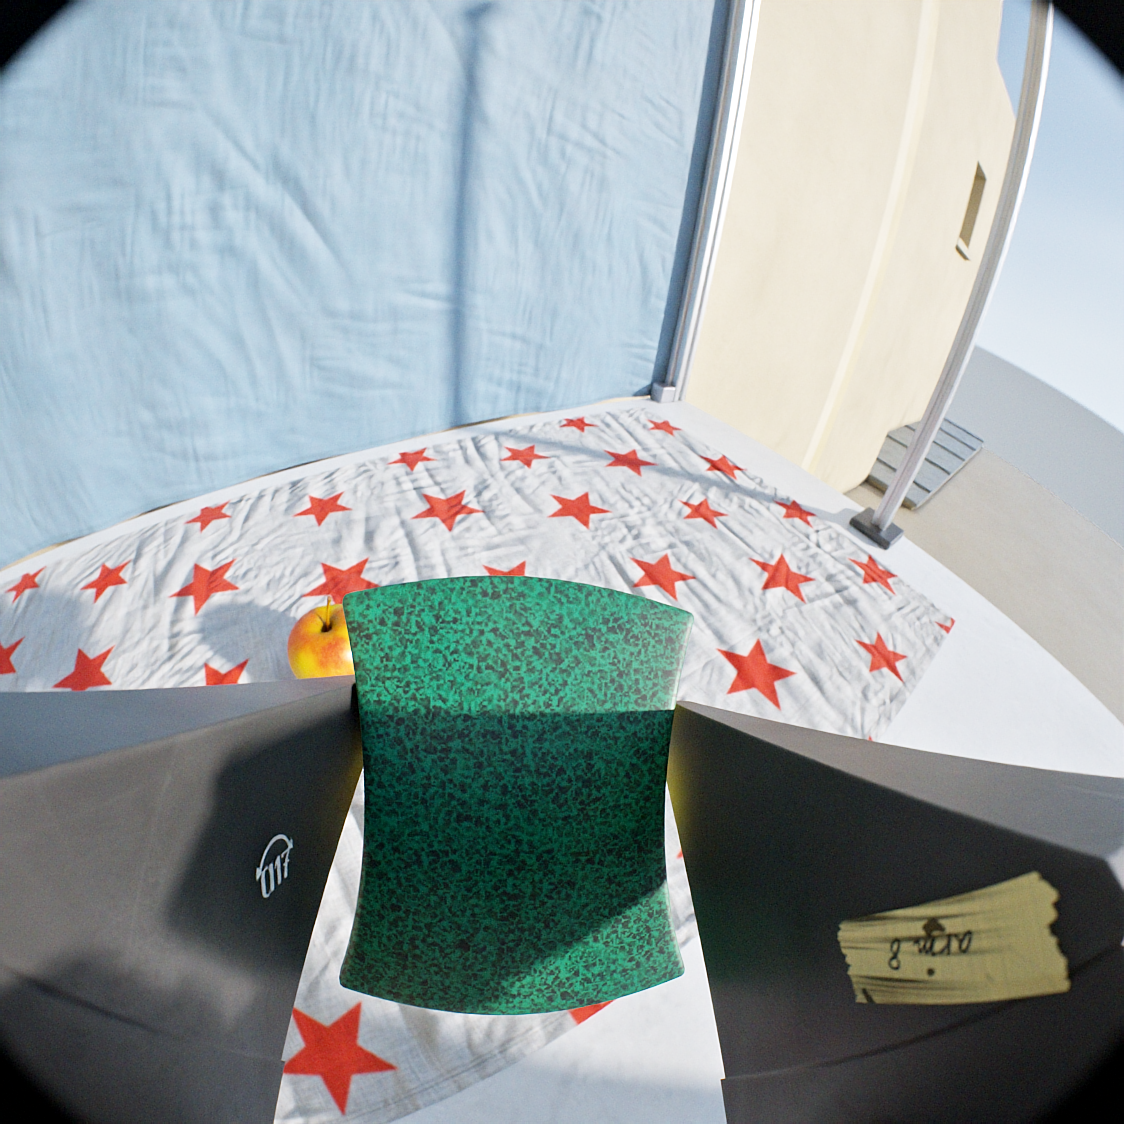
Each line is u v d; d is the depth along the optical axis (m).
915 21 0.543
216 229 0.298
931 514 2.169
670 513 0.483
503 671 0.083
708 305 0.869
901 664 0.346
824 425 1.555
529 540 0.425
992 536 2.107
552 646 0.086
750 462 0.608
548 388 0.636
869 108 0.710
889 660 0.349
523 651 0.085
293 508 0.430
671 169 0.506
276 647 0.303
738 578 0.414
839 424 1.641
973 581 1.723
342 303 0.413
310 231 0.351
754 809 0.056
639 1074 0.136
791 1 0.443
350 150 0.316
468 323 0.518
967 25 0.594
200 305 0.330
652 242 0.575
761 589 0.405
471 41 0.292
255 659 0.292
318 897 0.059
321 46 0.232
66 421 0.296
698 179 0.534
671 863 0.222
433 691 0.080
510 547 0.415
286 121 0.268
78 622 0.281
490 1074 0.133
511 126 0.382
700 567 0.420
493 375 0.584
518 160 0.414
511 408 0.633
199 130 0.228
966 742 0.284
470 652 0.083
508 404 0.626
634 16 0.326
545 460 0.543
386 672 0.080
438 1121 0.112
